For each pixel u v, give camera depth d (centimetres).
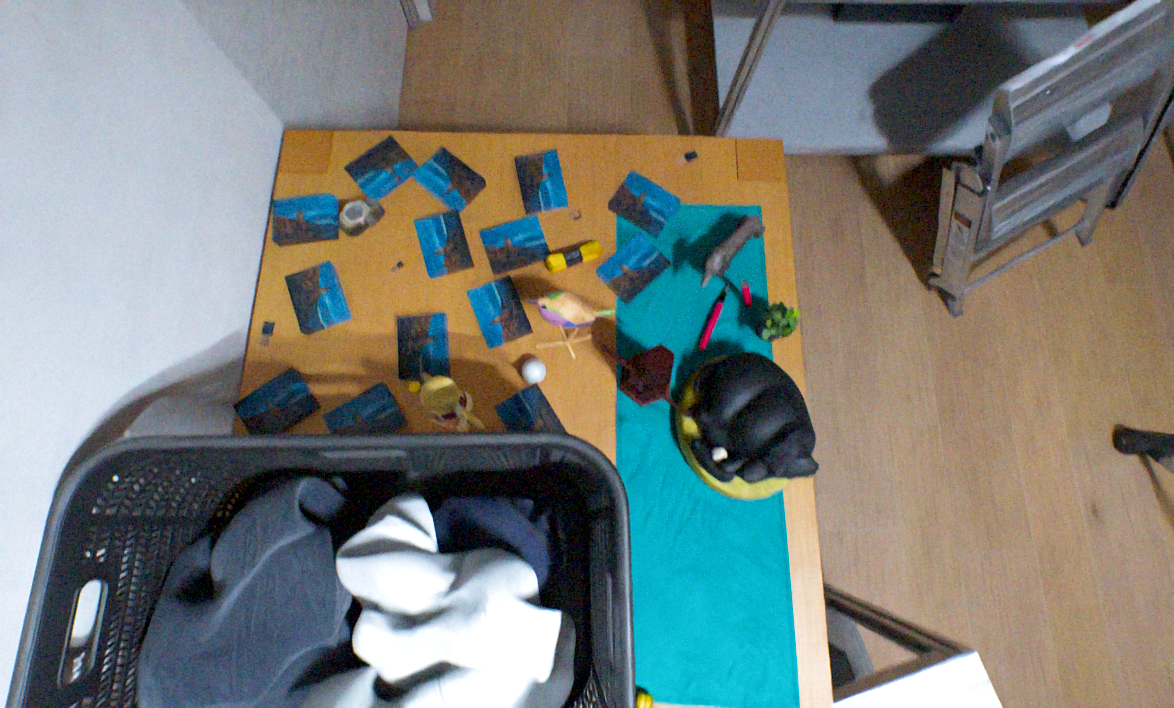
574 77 186.3
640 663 73.3
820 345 163.6
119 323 63.4
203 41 76.7
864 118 156.8
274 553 62.9
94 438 60.4
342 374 82.8
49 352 55.1
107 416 62.0
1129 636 144.6
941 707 87.1
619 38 190.4
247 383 82.3
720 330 84.9
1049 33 164.8
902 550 149.4
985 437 157.3
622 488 53.0
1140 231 174.0
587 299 86.1
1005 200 133.7
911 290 168.2
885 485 153.6
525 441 54.1
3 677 51.1
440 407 69.1
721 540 77.3
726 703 72.2
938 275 159.2
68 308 57.1
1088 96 115.2
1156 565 149.1
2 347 50.6
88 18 58.8
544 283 86.7
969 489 153.6
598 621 64.5
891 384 160.9
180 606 59.2
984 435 157.4
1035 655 143.2
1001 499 153.0
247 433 80.4
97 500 60.9
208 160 78.1
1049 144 155.3
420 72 186.2
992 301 167.6
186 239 74.0
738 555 76.8
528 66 187.2
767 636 74.3
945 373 161.8
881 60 161.8
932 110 157.7
